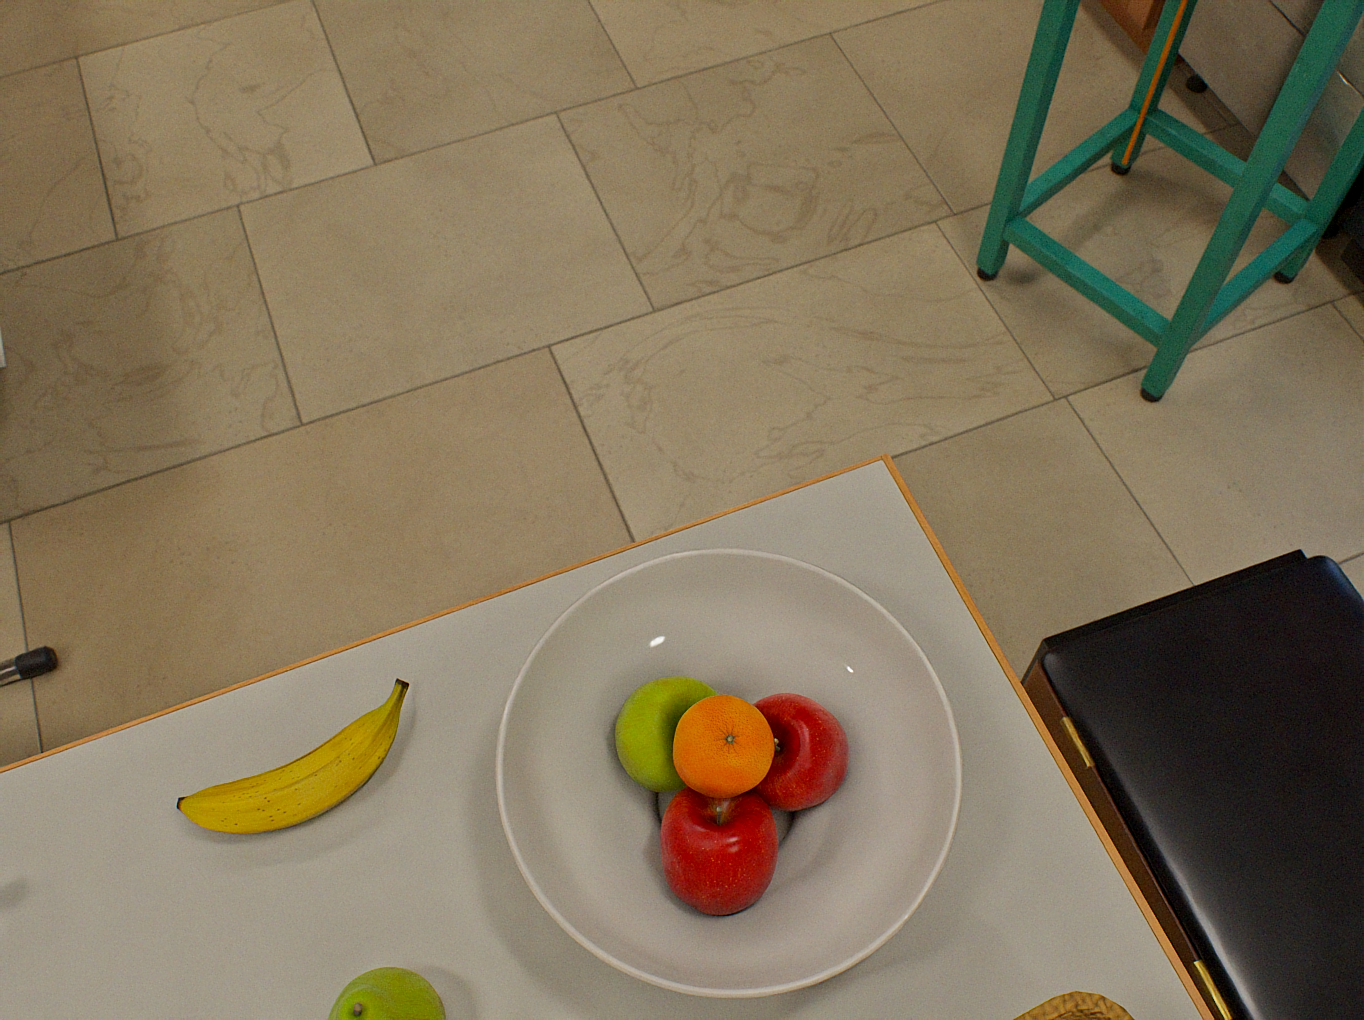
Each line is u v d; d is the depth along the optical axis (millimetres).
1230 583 1273
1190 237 2093
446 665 918
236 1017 799
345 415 1949
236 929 826
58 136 2276
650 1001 798
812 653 868
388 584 1798
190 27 2422
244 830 834
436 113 2284
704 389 1957
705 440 1909
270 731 896
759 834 766
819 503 981
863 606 836
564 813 815
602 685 860
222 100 2314
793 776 786
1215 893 1096
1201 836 1121
